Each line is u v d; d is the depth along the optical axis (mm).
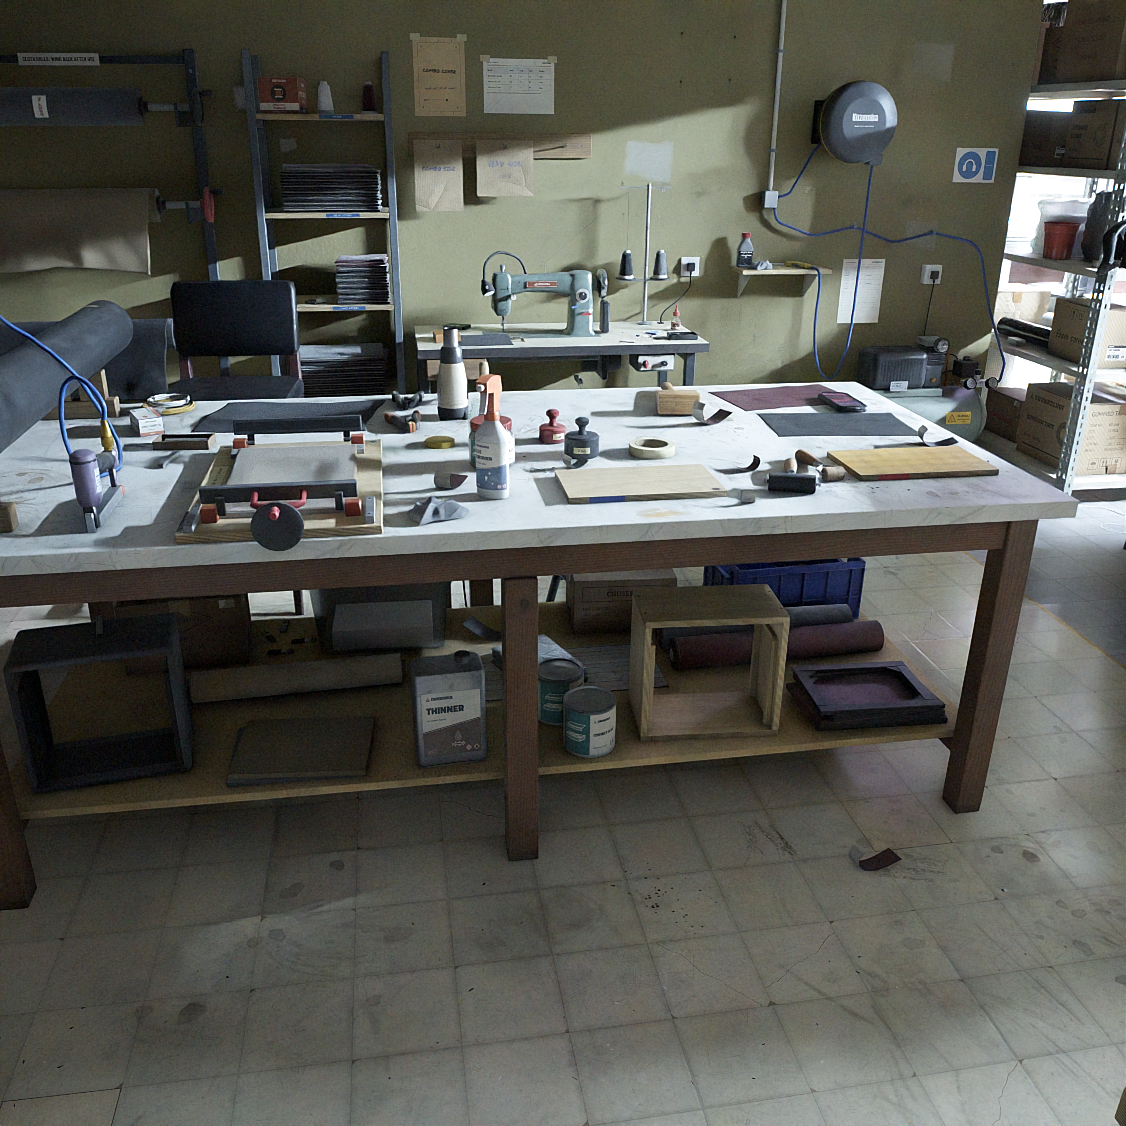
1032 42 4498
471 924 2150
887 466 2317
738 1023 1913
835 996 1975
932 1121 1719
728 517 2040
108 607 2945
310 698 2616
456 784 2615
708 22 4247
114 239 3740
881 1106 1746
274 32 3994
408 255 4407
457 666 2286
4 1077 1777
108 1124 1696
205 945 2082
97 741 2391
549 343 4142
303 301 4215
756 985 2000
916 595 3724
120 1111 1720
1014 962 2058
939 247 4794
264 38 3996
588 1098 1759
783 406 2872
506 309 4245
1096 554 4111
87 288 4238
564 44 4188
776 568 2925
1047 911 2196
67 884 2245
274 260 4283
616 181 4434
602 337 4277
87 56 3883
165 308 4321
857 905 2212
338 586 2016
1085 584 3830
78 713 2534
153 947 2074
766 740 2455
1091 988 1993
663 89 4320
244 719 2518
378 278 4122
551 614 3089
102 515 1963
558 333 4349
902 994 1980
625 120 4343
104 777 2258
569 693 2411
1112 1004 1955
